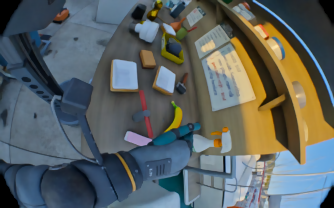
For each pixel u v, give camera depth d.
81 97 0.056
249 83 0.361
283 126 0.219
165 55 0.511
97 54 1.024
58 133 0.560
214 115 0.502
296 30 0.146
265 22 0.262
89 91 0.064
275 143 0.232
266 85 0.299
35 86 0.185
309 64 0.121
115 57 0.335
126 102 0.325
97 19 1.011
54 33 0.569
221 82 0.486
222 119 0.459
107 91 0.289
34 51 0.117
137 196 0.539
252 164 2.257
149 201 0.471
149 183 0.799
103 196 0.059
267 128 0.275
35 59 0.139
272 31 0.243
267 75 0.295
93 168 0.067
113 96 0.299
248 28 0.241
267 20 0.249
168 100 0.454
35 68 0.148
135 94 0.356
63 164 0.054
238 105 0.402
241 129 0.370
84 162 0.067
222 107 0.463
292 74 0.196
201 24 0.672
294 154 0.120
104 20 1.107
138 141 0.287
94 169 0.067
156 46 0.514
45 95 0.280
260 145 0.283
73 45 0.793
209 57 0.571
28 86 0.151
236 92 0.411
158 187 0.717
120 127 0.288
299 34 0.141
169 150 0.127
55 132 0.539
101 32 1.104
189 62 0.702
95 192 0.057
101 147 0.231
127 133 0.286
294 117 0.129
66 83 0.582
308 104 0.137
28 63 0.102
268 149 0.250
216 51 0.530
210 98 0.532
